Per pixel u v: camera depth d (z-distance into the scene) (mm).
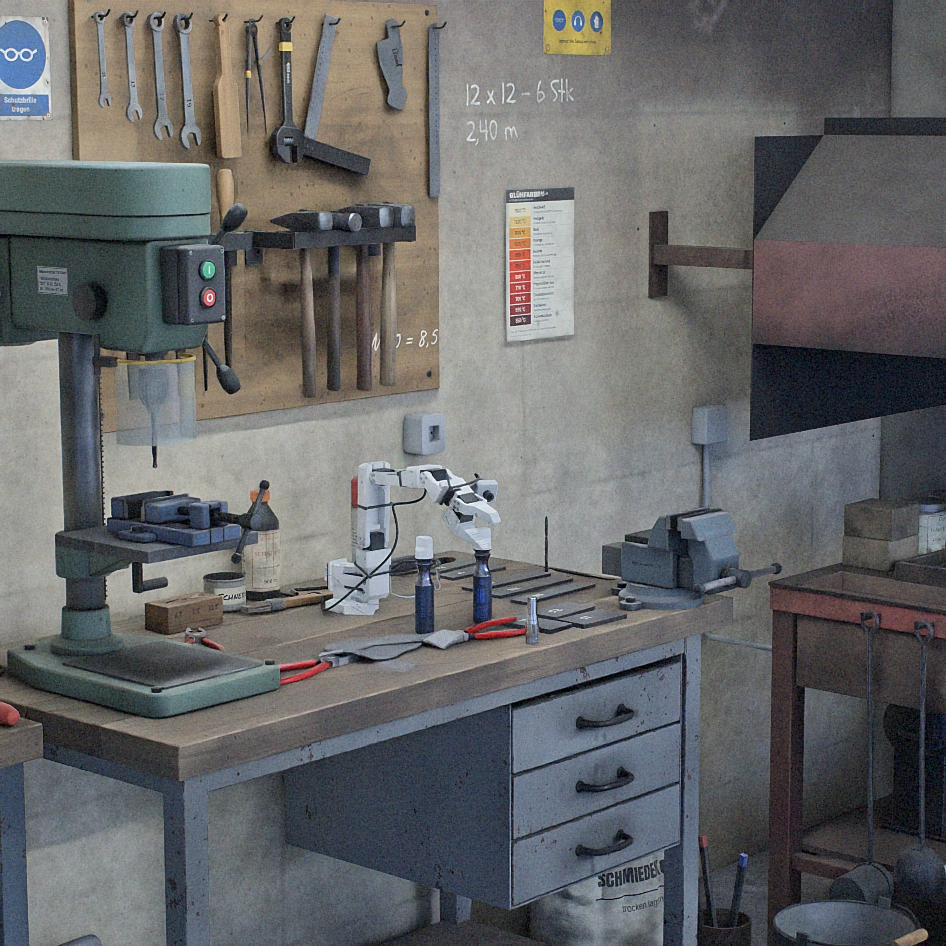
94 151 3762
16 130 3666
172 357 3931
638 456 4956
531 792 3785
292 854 4297
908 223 4398
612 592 4102
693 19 4939
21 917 3296
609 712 3919
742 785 5381
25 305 3463
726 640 5135
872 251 4404
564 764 3842
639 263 4889
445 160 4410
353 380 4261
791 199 4618
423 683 3498
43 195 3358
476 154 4473
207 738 3182
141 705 3288
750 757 5394
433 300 4399
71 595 3522
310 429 4217
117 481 3893
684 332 5032
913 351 4371
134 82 3776
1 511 3721
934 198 4416
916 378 5091
